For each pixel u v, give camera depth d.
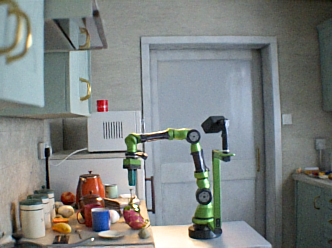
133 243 1.697
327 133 3.715
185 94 3.906
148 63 3.573
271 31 3.685
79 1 1.144
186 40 3.603
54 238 1.754
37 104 1.045
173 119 3.892
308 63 3.710
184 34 3.617
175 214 3.876
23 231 1.771
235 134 3.939
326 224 2.998
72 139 3.522
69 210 2.173
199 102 3.915
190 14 3.624
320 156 3.655
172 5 3.612
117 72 3.563
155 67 3.870
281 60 3.688
